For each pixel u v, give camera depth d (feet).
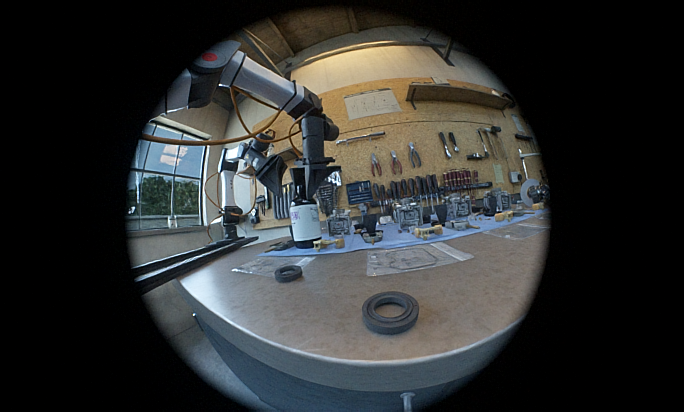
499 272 0.197
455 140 2.200
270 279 0.486
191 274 0.470
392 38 2.308
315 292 0.372
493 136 1.806
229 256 0.960
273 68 2.559
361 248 0.842
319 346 0.168
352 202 2.888
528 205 0.659
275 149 3.418
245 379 0.528
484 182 2.041
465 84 1.819
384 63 2.570
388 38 2.352
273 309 0.283
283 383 0.346
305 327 0.220
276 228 3.577
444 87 1.708
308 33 2.505
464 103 1.968
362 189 2.825
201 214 3.836
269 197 3.480
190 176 3.334
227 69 0.320
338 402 0.268
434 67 2.122
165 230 2.119
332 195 2.932
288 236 2.327
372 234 1.129
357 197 2.858
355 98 2.777
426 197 2.411
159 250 1.844
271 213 3.470
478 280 0.219
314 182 1.025
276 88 0.602
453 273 0.302
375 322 0.194
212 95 0.373
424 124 2.387
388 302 0.272
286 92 0.662
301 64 3.246
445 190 2.293
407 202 1.316
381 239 0.970
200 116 3.025
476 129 1.970
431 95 2.082
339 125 2.919
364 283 0.392
